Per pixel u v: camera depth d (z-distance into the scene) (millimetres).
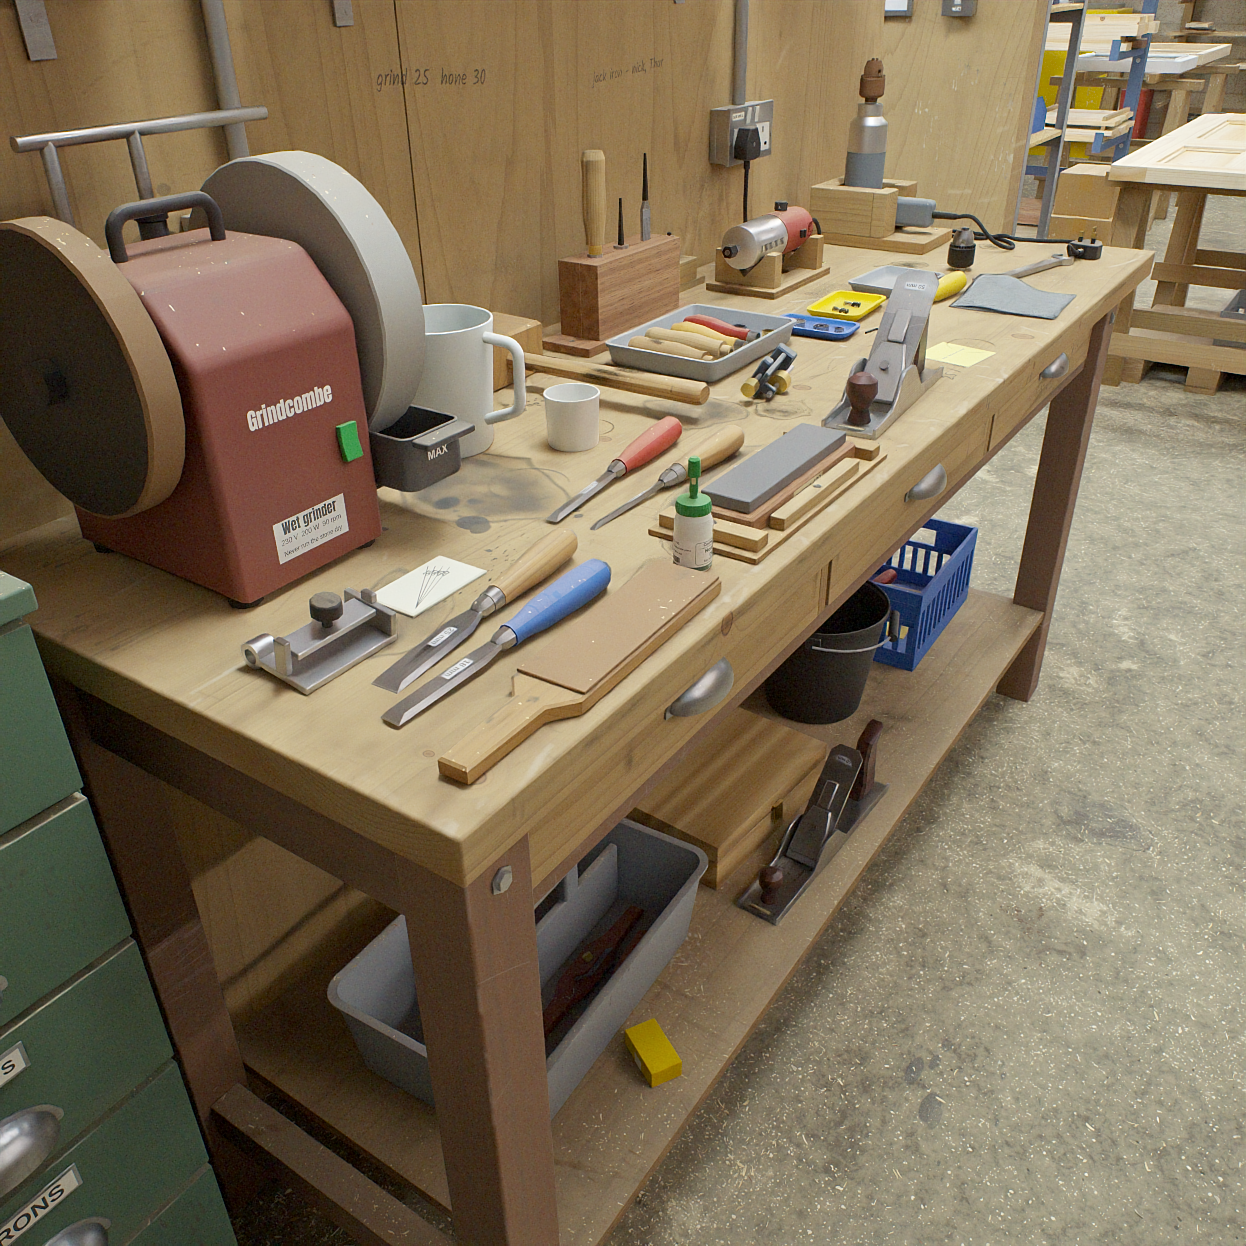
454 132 1329
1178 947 1743
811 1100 1520
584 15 1462
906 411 1256
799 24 1925
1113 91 7132
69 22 934
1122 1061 1565
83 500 870
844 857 1614
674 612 842
